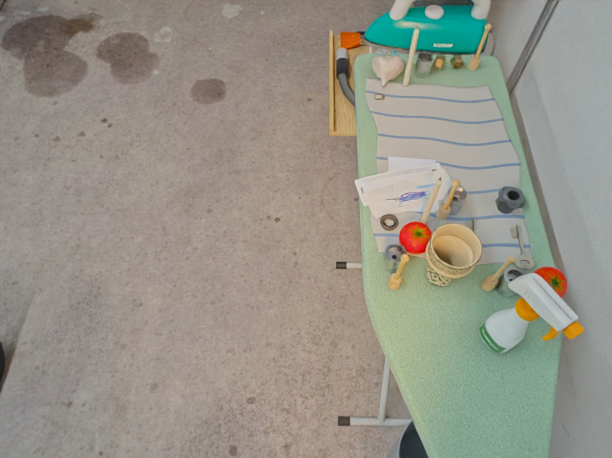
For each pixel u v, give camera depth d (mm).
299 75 2296
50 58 2328
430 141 952
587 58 944
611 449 850
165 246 1808
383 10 2559
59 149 2040
